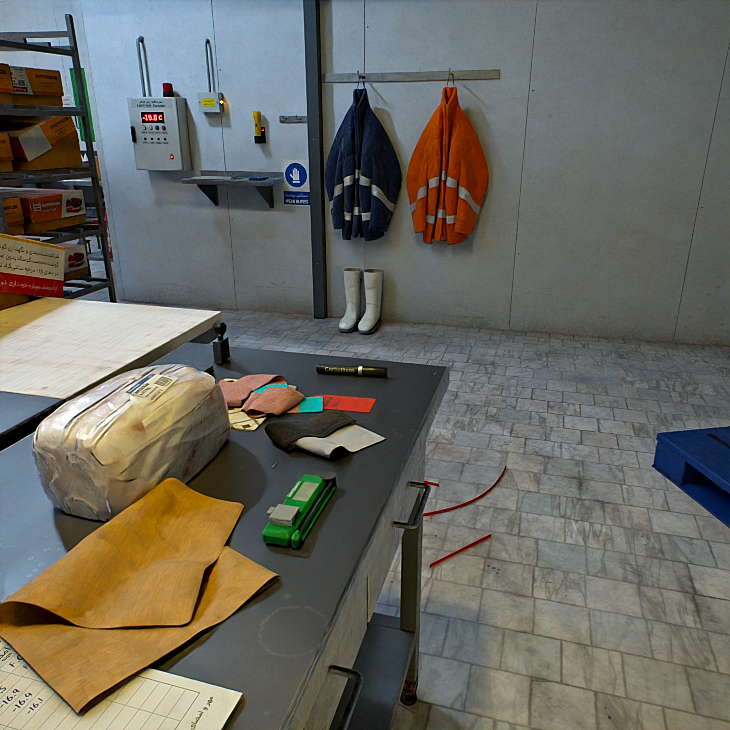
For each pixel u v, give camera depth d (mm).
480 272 4303
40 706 560
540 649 1750
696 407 3204
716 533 2239
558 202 4026
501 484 2532
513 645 1763
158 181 4712
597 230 4020
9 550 768
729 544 2182
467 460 2710
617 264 4056
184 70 4383
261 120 4355
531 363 3786
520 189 4064
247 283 4798
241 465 949
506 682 1650
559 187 3995
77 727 540
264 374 1248
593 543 2182
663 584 1995
